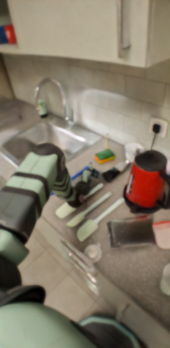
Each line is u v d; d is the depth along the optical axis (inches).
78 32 19.15
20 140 51.13
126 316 31.54
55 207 31.77
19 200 12.73
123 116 38.28
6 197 12.89
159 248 25.25
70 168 38.62
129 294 21.47
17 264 12.03
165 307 19.99
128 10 14.33
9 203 12.50
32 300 9.72
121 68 32.24
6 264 10.25
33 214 13.37
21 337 6.15
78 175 35.18
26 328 6.47
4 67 62.29
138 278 22.72
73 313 48.73
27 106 63.49
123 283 22.46
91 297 51.48
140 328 29.65
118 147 42.44
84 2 16.46
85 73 38.80
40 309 7.56
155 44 16.07
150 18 13.96
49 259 60.60
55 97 51.43
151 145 37.37
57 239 43.46
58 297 52.04
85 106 44.80
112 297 38.00
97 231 27.94
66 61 40.56
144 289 21.70
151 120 33.65
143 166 24.84
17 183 13.96
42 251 62.78
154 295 21.08
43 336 6.35
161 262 23.85
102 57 19.04
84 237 27.13
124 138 41.61
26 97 63.50
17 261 11.85
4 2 36.78
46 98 54.94
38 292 9.90
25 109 61.82
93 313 48.40
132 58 16.83
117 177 35.67
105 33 17.13
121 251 25.46
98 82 37.78
